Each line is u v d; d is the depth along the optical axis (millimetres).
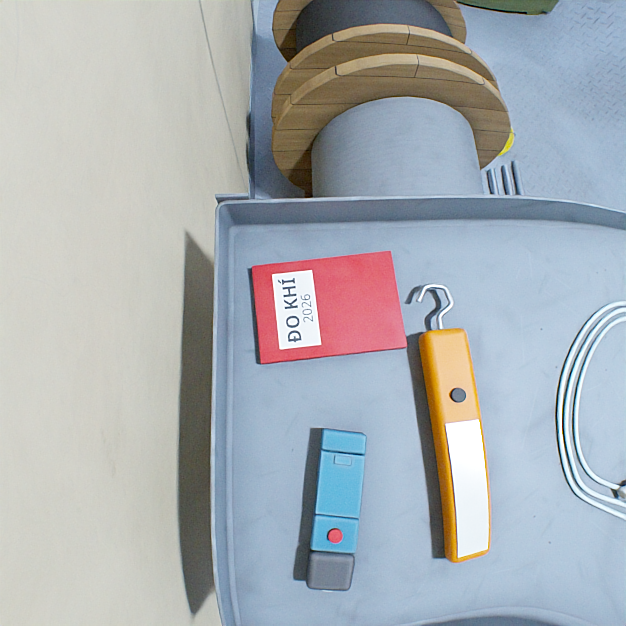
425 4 943
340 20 916
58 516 202
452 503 372
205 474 591
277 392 425
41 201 214
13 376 185
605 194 1359
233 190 930
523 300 445
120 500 304
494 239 461
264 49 1482
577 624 366
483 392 424
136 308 359
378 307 432
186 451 499
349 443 389
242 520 398
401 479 406
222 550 368
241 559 390
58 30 197
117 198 323
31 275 207
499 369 429
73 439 244
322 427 418
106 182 303
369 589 382
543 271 453
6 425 170
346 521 374
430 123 845
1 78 158
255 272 441
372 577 385
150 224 399
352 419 419
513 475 405
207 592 529
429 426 417
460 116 900
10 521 155
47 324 224
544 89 1468
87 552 224
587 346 433
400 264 455
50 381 224
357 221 460
